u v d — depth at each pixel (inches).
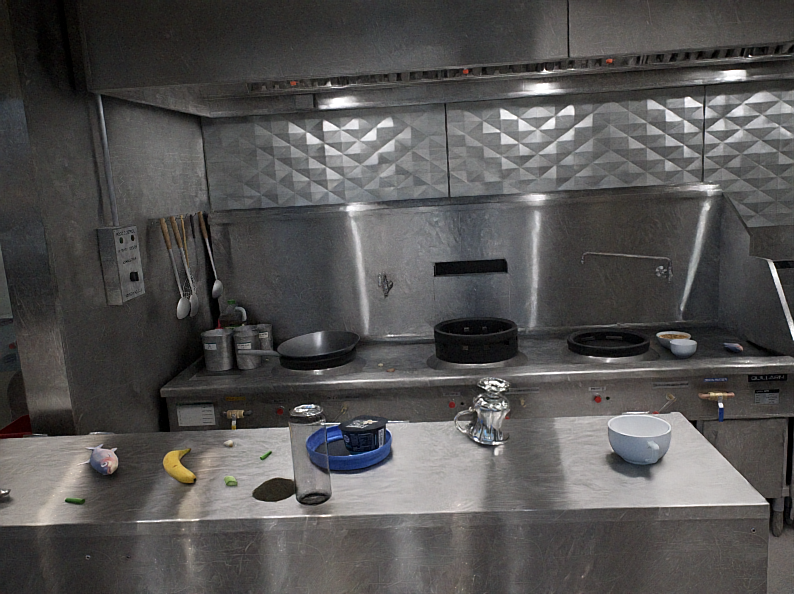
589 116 146.19
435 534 46.96
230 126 150.42
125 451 60.61
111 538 48.30
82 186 99.70
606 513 45.98
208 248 144.11
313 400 121.10
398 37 92.57
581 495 47.73
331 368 128.57
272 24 93.11
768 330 124.83
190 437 62.96
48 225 90.72
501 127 147.50
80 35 94.93
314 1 92.27
